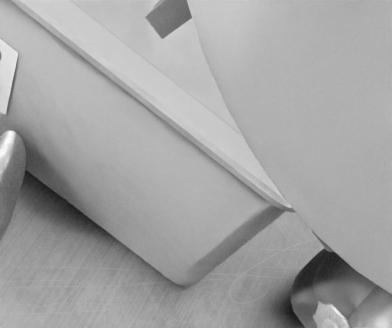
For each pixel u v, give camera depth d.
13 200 0.291
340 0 0.051
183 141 0.249
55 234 0.325
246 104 0.069
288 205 0.240
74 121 0.277
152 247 0.318
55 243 0.323
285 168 0.069
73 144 0.290
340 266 0.313
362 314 0.301
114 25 0.243
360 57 0.051
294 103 0.061
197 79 0.247
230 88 0.070
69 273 0.320
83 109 0.268
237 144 0.242
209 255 0.297
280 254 0.369
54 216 0.329
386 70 0.050
